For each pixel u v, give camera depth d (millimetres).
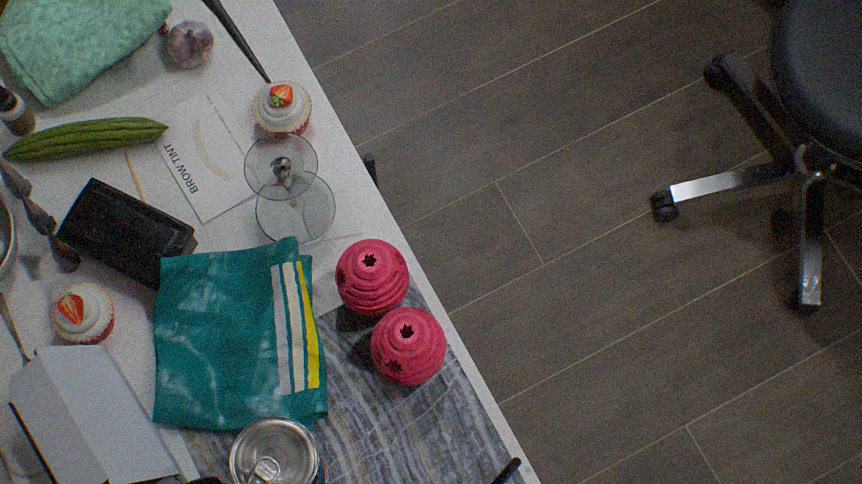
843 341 2313
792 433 2255
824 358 2302
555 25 2551
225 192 1457
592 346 2317
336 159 1474
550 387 2292
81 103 1505
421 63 2526
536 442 2258
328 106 1498
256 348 1361
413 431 1359
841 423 2260
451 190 2430
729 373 2296
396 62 2528
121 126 1451
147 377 1386
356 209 1451
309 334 1369
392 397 1373
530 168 2443
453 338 1396
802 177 2312
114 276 1428
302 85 1508
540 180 2434
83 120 1497
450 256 2383
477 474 1342
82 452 1208
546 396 2287
